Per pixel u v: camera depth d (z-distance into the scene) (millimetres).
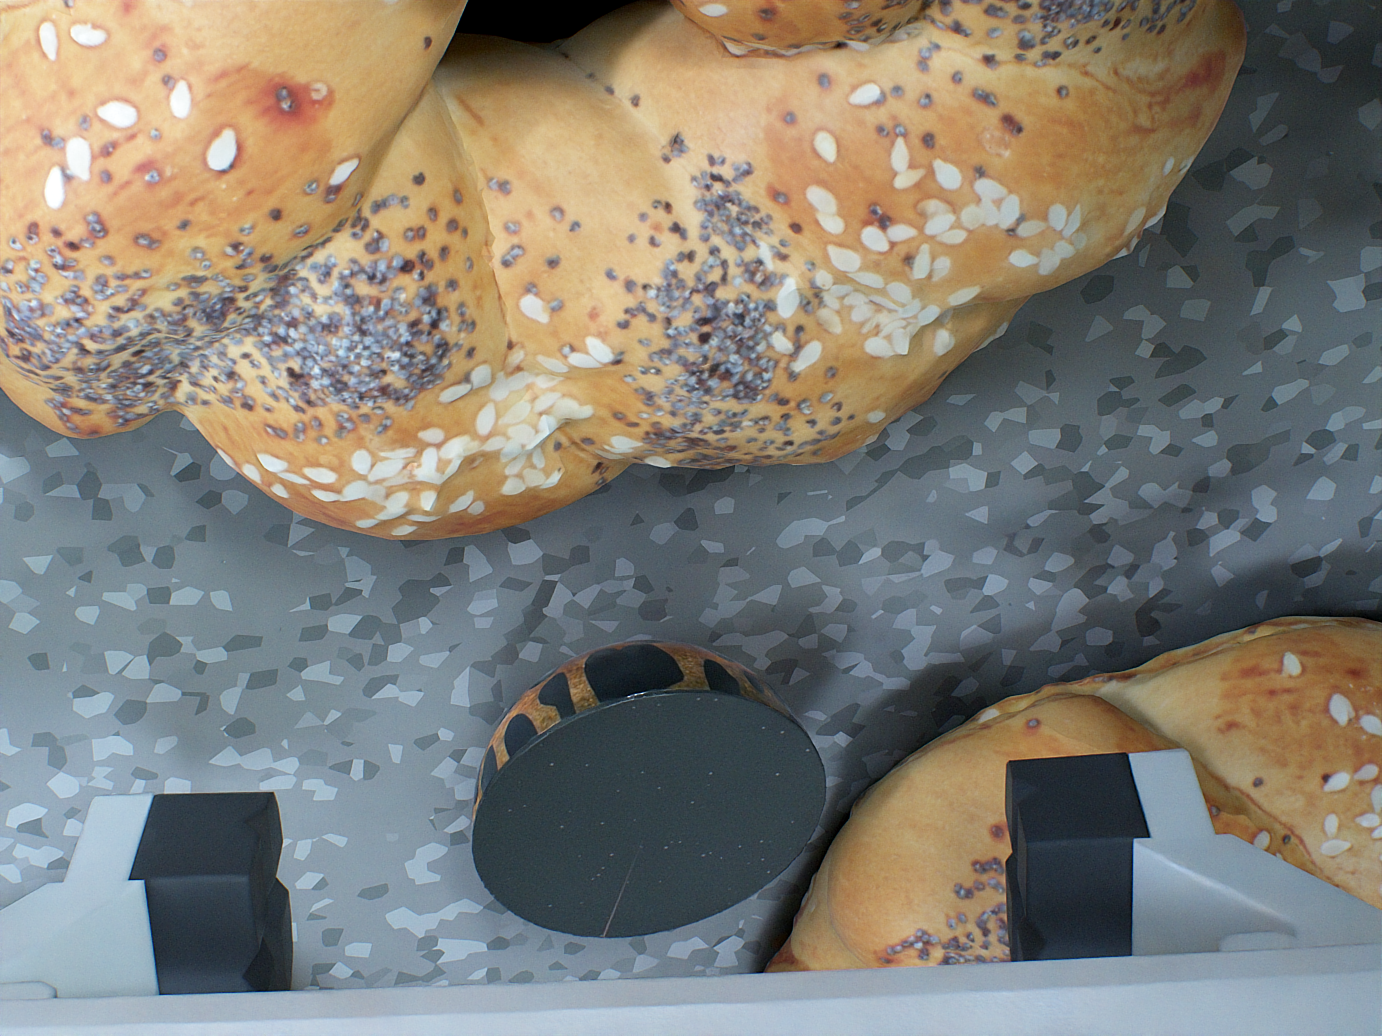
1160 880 240
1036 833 244
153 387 217
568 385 221
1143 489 281
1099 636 293
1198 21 221
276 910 259
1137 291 265
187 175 198
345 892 294
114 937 241
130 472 254
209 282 206
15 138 199
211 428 222
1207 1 221
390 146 208
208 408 219
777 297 218
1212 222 261
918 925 280
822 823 302
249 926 245
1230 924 233
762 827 274
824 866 291
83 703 270
